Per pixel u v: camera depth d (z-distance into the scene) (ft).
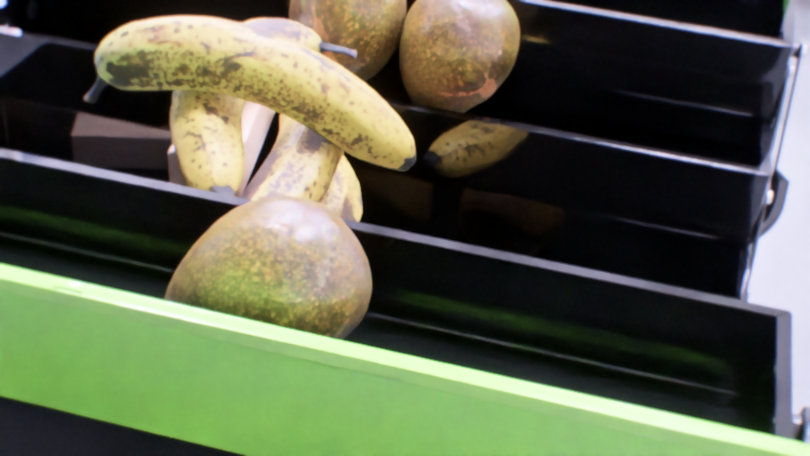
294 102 2.055
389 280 1.891
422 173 2.589
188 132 2.054
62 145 2.936
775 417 1.643
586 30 2.556
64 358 1.597
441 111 2.510
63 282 1.459
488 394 1.333
